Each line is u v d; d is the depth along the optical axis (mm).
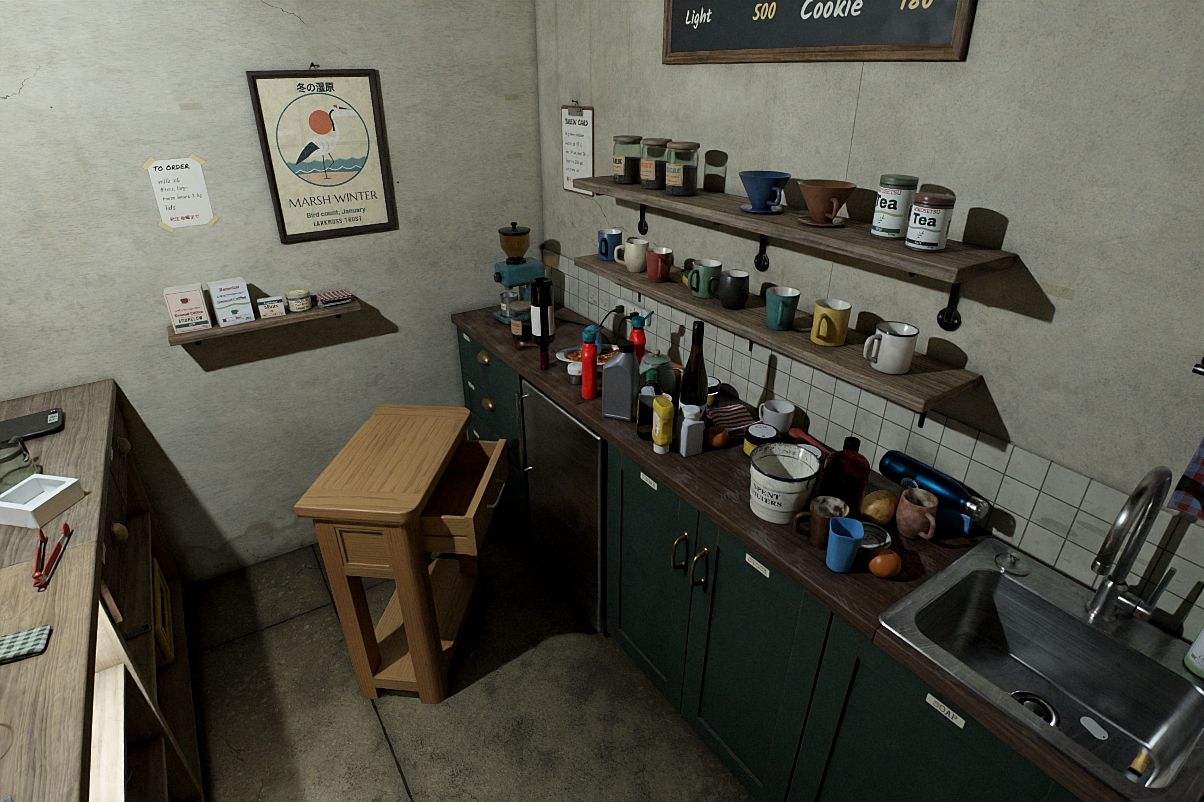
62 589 1176
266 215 2131
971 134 1202
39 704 948
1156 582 1111
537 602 2407
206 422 2274
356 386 2547
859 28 1326
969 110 1193
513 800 1727
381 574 1759
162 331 2085
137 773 1408
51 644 1055
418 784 1764
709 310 1667
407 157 2319
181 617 2211
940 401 1237
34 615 1114
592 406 1911
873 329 1503
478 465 2151
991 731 975
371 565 1750
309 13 1973
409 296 2528
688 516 1575
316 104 2079
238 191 2057
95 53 1717
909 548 1328
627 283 1934
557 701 2017
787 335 1506
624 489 1830
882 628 1132
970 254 1174
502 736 1904
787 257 1667
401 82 2207
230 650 2180
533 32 2395
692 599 1656
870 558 1247
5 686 974
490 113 2426
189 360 2166
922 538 1357
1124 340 1074
